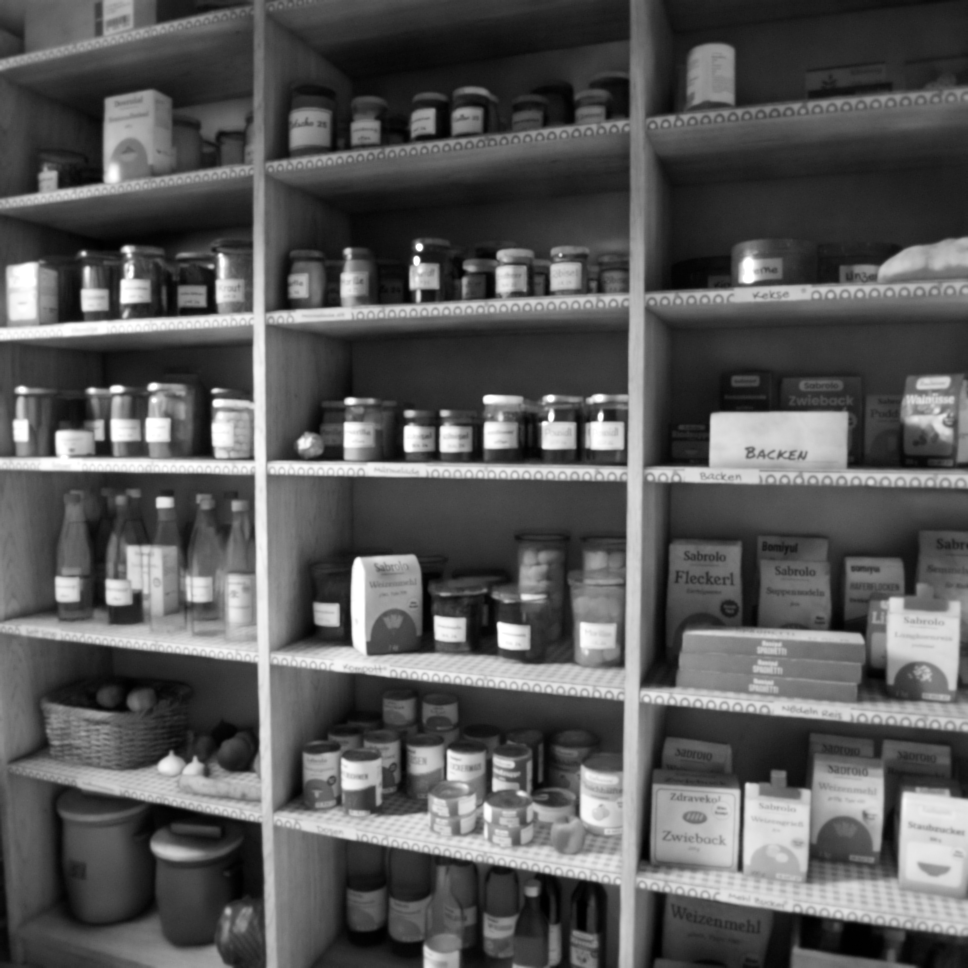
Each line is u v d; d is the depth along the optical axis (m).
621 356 1.702
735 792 1.401
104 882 1.885
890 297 1.235
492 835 1.507
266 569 1.600
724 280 1.444
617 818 1.537
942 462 1.316
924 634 1.297
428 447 1.550
